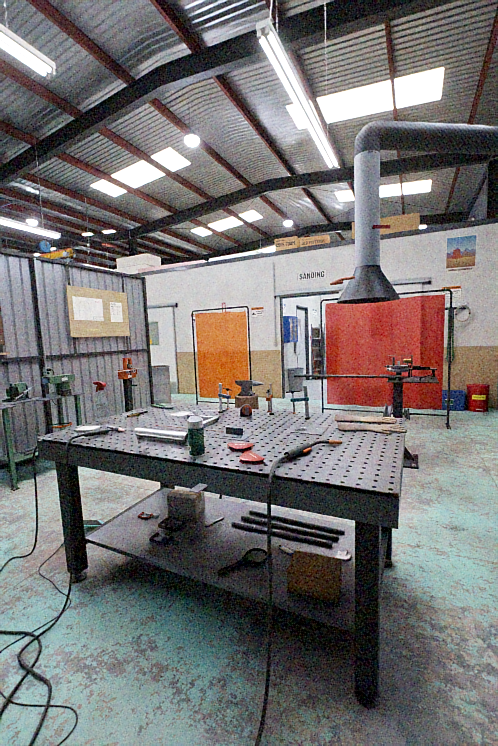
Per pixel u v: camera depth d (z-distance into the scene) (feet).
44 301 13.209
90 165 29.505
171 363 27.923
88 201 35.089
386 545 5.942
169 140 27.452
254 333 24.510
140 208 39.028
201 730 3.788
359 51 18.730
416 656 4.564
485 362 18.541
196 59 18.706
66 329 14.076
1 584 6.268
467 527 7.520
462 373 19.084
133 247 43.120
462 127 5.240
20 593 6.023
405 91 21.842
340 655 4.632
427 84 21.023
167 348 27.925
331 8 15.443
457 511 8.206
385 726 3.751
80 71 19.989
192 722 3.873
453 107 23.079
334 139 27.781
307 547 5.888
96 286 15.383
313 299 34.591
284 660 4.594
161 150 28.647
